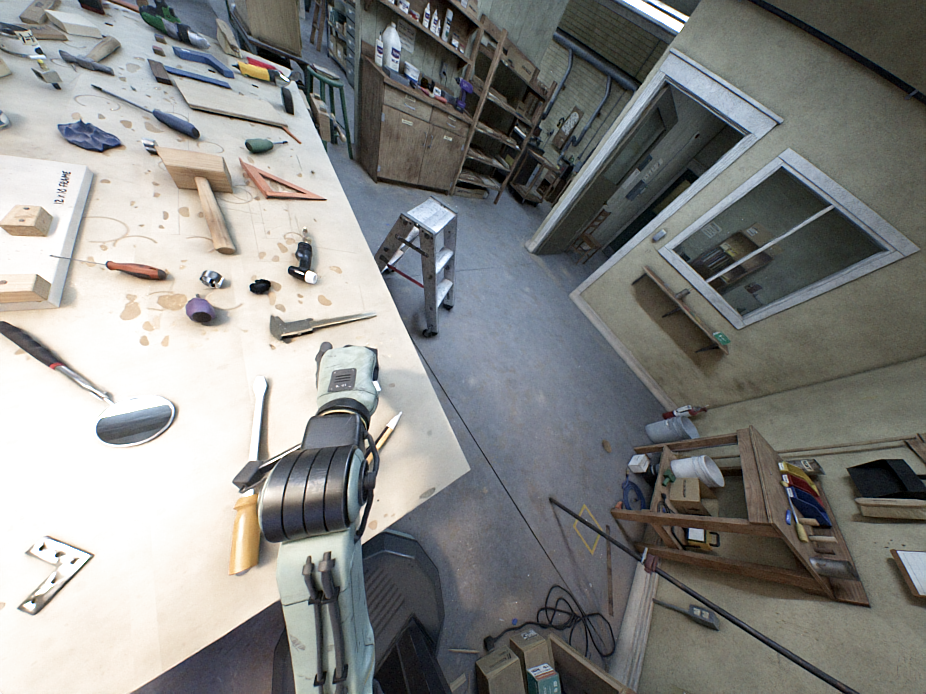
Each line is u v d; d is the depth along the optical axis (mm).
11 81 457
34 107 454
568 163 5419
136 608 231
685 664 968
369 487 190
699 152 4039
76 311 332
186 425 328
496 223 3527
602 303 3002
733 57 1635
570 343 2620
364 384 287
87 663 200
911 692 576
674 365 2632
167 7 775
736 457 1704
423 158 2581
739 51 1605
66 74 534
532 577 1171
